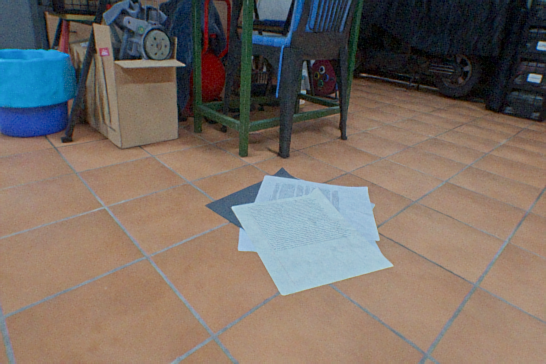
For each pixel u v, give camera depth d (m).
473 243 1.047
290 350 0.660
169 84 1.582
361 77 4.187
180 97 2.003
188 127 1.869
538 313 0.801
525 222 1.193
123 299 0.743
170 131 1.655
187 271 0.838
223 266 0.864
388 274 0.885
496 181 1.511
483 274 0.918
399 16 3.244
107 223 0.995
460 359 0.671
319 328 0.713
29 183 1.175
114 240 0.926
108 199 1.118
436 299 0.816
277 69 1.526
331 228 1.057
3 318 0.679
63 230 0.949
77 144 1.527
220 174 1.355
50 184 1.179
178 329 0.684
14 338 0.639
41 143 1.506
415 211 1.203
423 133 2.122
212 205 1.132
